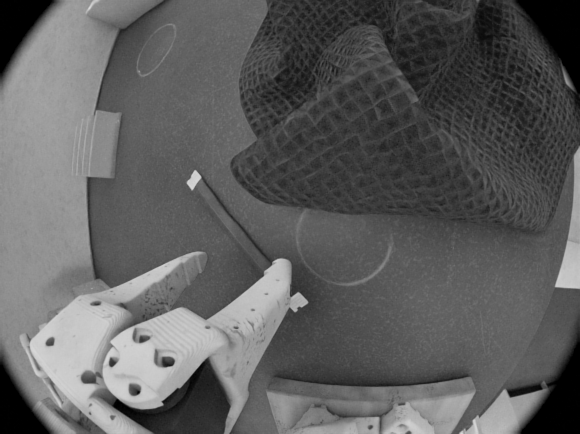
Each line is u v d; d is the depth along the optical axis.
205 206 0.136
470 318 0.089
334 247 0.115
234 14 0.118
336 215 0.113
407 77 0.069
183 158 0.146
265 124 0.118
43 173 0.154
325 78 0.091
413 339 0.103
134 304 0.069
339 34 0.090
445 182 0.058
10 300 0.104
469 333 0.089
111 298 0.065
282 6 0.073
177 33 0.139
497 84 0.063
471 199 0.057
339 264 0.115
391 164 0.068
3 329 0.080
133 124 0.168
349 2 0.075
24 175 0.127
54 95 0.138
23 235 0.133
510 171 0.067
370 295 0.111
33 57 0.082
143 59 0.158
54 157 0.165
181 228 0.154
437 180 0.059
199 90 0.135
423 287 0.099
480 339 0.086
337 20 0.085
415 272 0.100
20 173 0.121
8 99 0.074
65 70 0.137
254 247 0.127
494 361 0.080
